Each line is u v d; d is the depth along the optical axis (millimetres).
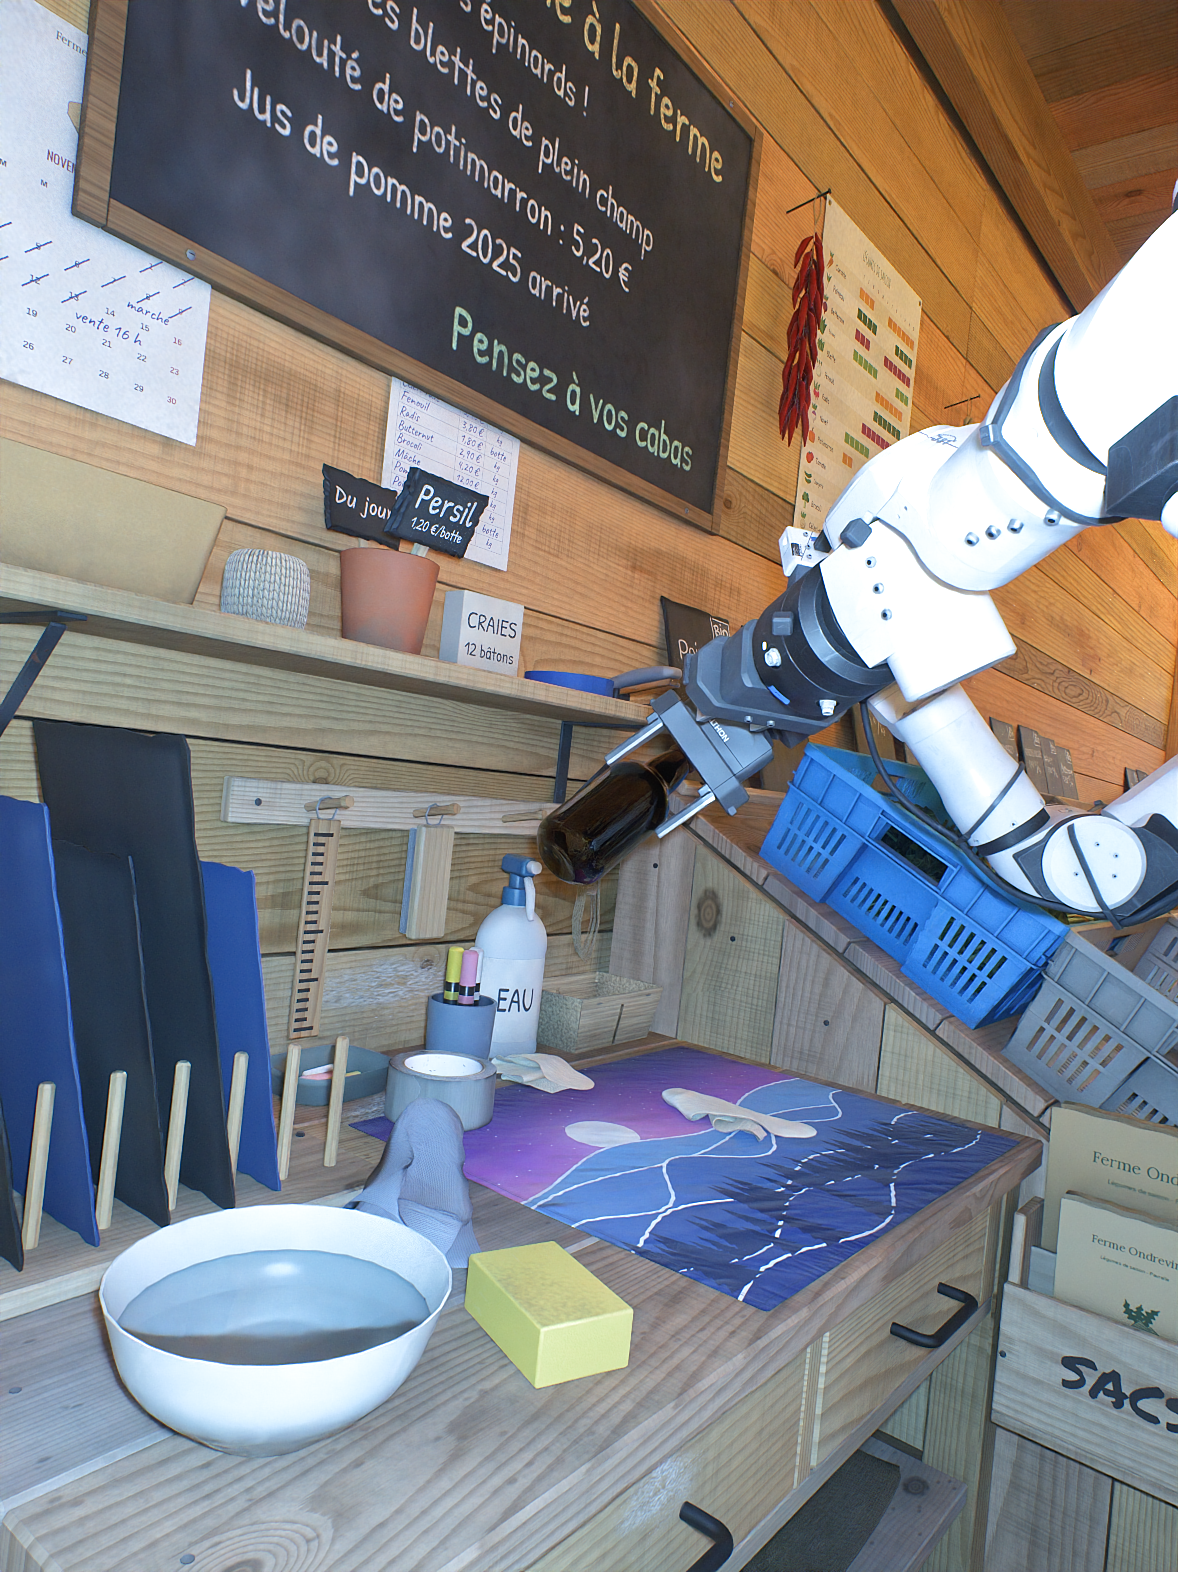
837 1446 821
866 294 2047
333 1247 611
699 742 906
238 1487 478
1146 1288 1013
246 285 1000
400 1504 478
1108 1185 1070
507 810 1336
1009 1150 1099
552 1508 496
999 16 2206
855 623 607
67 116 875
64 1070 639
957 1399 1134
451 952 1143
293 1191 766
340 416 1116
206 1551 439
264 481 1051
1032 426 395
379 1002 1227
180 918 698
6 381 860
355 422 1131
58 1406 522
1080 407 374
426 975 1283
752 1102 1170
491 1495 490
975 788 885
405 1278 587
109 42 885
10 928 657
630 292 1462
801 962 1336
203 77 957
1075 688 3480
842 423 2015
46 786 791
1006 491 428
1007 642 570
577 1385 585
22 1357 560
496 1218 794
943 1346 1002
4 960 671
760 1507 716
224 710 1036
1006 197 2595
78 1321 599
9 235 847
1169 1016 1118
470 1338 622
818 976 1320
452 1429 535
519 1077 1155
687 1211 843
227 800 1029
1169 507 348
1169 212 2860
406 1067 991
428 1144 809
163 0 924
